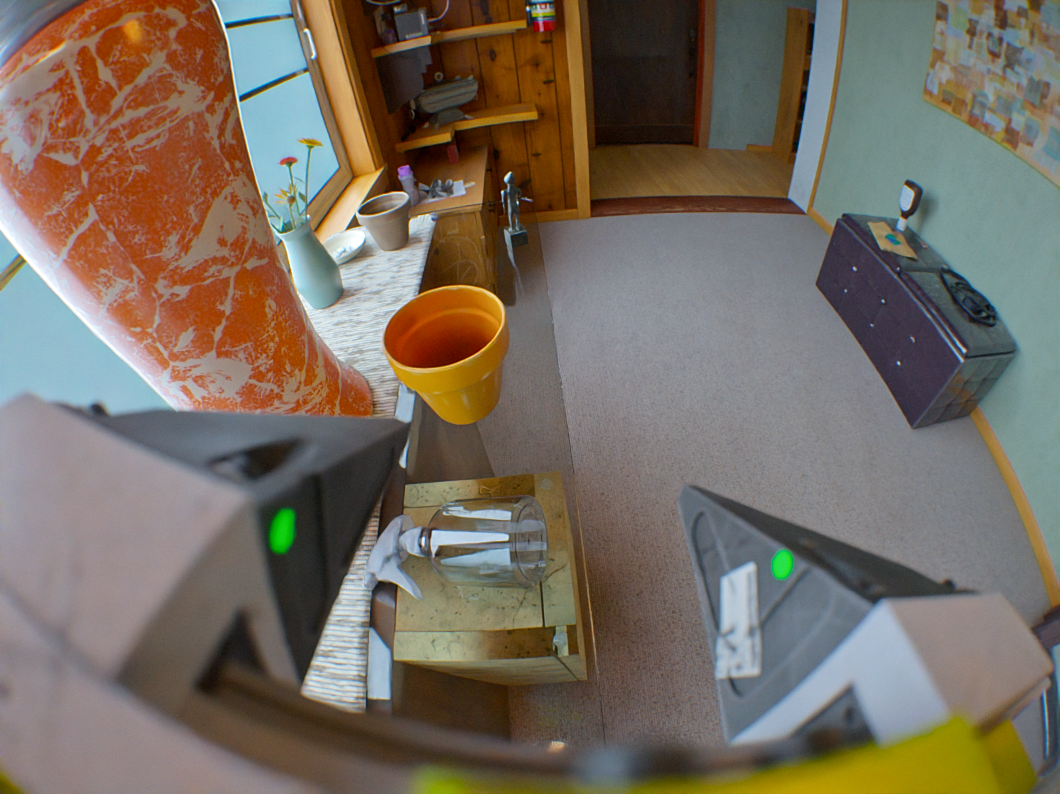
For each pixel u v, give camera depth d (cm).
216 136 23.5
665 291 185.6
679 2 218.2
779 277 187.3
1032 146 56.3
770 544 6.2
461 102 161.1
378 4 108.6
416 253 80.9
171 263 24.6
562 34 153.1
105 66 11.4
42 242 15.4
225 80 22.4
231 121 25.0
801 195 229.0
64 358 35.6
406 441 9.5
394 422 9.0
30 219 13.5
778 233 214.4
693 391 148.6
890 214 155.7
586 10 221.7
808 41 219.2
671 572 110.0
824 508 113.8
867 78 132.8
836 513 111.9
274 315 37.2
